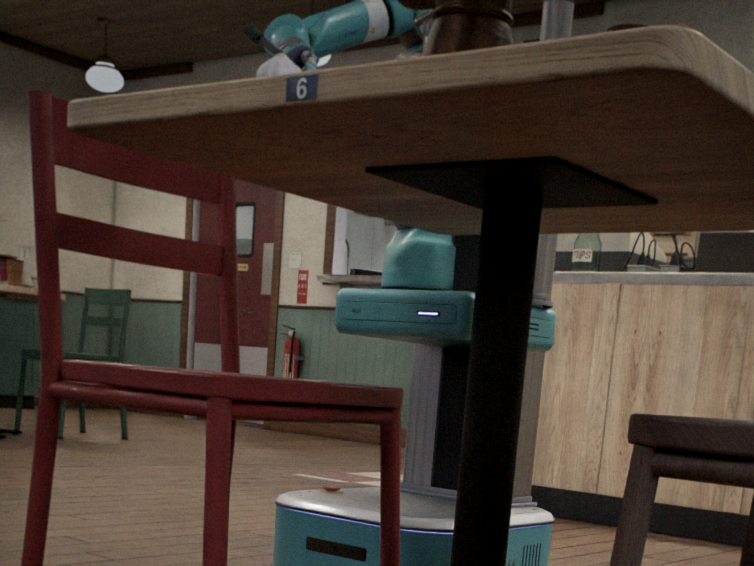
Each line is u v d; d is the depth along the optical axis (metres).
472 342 1.365
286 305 8.250
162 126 1.188
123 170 1.734
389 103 1.001
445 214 1.628
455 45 1.184
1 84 8.379
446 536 1.854
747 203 1.345
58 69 8.731
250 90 1.078
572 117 0.996
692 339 3.853
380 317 1.905
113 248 1.720
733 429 0.995
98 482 4.084
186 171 1.820
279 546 2.026
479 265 1.350
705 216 1.461
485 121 1.038
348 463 5.942
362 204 1.601
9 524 2.958
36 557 1.678
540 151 1.147
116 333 9.465
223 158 1.340
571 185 1.287
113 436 6.414
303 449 6.707
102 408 9.525
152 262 1.786
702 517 3.877
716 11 6.155
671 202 1.378
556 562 3.105
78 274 9.169
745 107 0.925
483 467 1.364
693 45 0.832
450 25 1.190
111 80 7.737
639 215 1.494
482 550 1.382
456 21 1.188
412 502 2.079
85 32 8.102
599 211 1.488
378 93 0.986
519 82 0.902
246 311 8.581
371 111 1.037
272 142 1.219
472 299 1.805
